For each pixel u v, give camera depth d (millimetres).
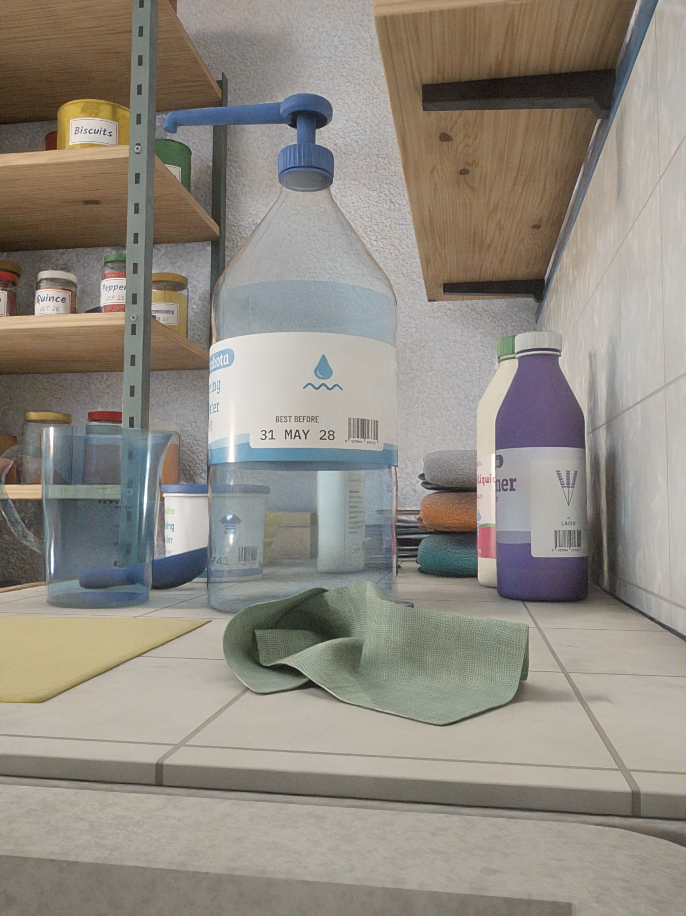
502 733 292
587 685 372
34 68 1563
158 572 782
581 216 940
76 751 268
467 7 649
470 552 957
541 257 1290
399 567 1104
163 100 1684
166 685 369
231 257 1695
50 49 1498
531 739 285
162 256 1721
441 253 1272
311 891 178
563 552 702
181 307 1568
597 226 827
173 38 1461
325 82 1688
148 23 1292
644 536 618
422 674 364
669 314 537
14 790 231
